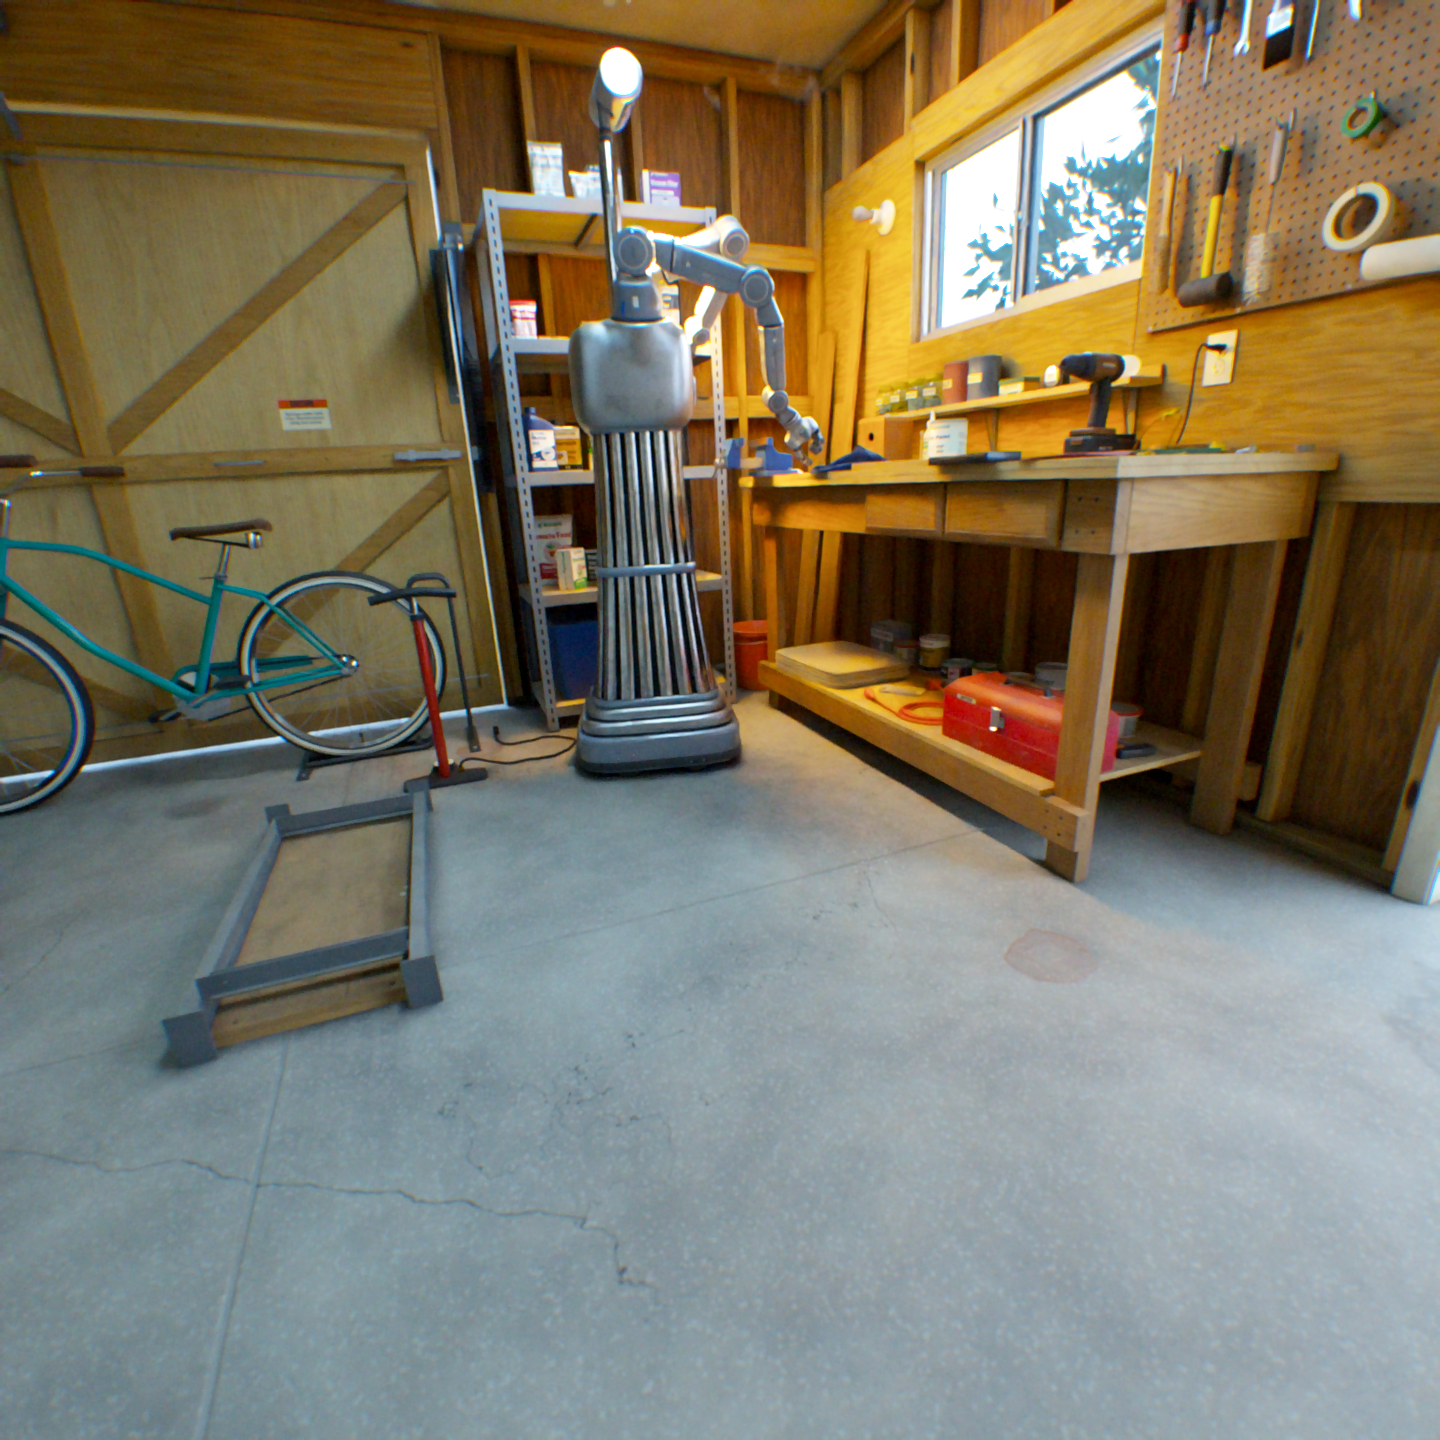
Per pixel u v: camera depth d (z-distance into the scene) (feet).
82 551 7.021
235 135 7.411
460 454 9.083
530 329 7.952
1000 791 5.694
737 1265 2.785
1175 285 5.603
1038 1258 2.747
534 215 7.920
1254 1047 3.693
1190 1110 3.351
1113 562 4.542
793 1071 3.721
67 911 5.492
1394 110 4.143
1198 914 4.834
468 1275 2.783
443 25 7.861
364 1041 4.049
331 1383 2.430
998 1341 2.479
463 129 8.456
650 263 6.134
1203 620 5.996
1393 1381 2.262
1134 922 4.790
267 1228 2.988
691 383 6.762
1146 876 5.322
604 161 6.378
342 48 7.593
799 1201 3.031
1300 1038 3.729
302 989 4.343
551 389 9.411
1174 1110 3.357
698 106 9.319
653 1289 2.711
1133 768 5.626
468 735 9.157
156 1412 2.343
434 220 8.308
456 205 8.420
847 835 6.172
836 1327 2.554
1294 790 5.763
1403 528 4.799
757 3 8.027
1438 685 4.533
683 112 9.275
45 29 6.674
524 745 8.742
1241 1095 3.412
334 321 8.300
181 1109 3.611
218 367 8.011
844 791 7.042
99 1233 2.970
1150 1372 2.354
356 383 8.562
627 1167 3.224
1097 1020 3.951
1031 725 5.519
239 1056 3.962
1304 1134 3.183
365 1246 2.906
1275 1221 2.815
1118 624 4.701
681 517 7.154
